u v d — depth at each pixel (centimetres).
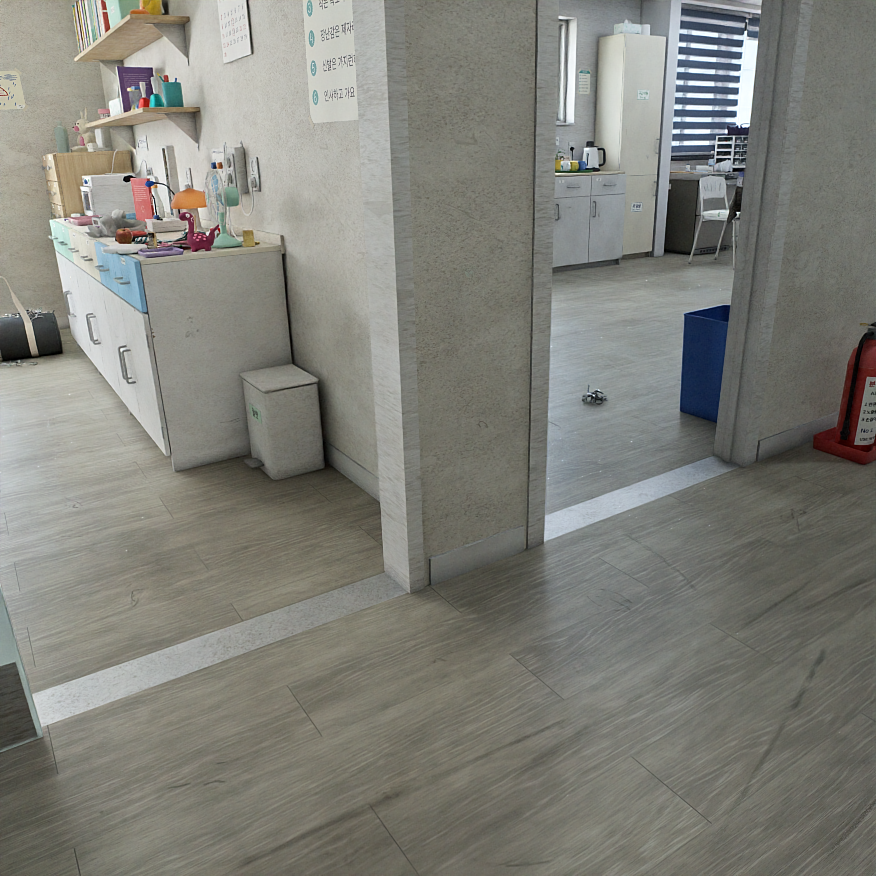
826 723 143.5
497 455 194.3
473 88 159.2
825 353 268.6
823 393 276.0
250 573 201.5
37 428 313.8
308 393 254.8
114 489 254.2
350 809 128.0
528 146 171.4
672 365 378.5
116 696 156.1
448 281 170.2
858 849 117.0
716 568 197.8
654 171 705.5
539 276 183.4
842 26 221.0
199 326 256.6
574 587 191.3
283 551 212.2
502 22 158.3
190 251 255.4
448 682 158.4
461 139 161.3
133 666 165.4
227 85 279.2
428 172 159.3
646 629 173.8
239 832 123.8
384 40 145.0
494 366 185.0
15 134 450.7
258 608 185.9
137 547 216.1
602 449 277.0
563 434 292.3
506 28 159.2
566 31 661.9
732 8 726.6
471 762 137.4
